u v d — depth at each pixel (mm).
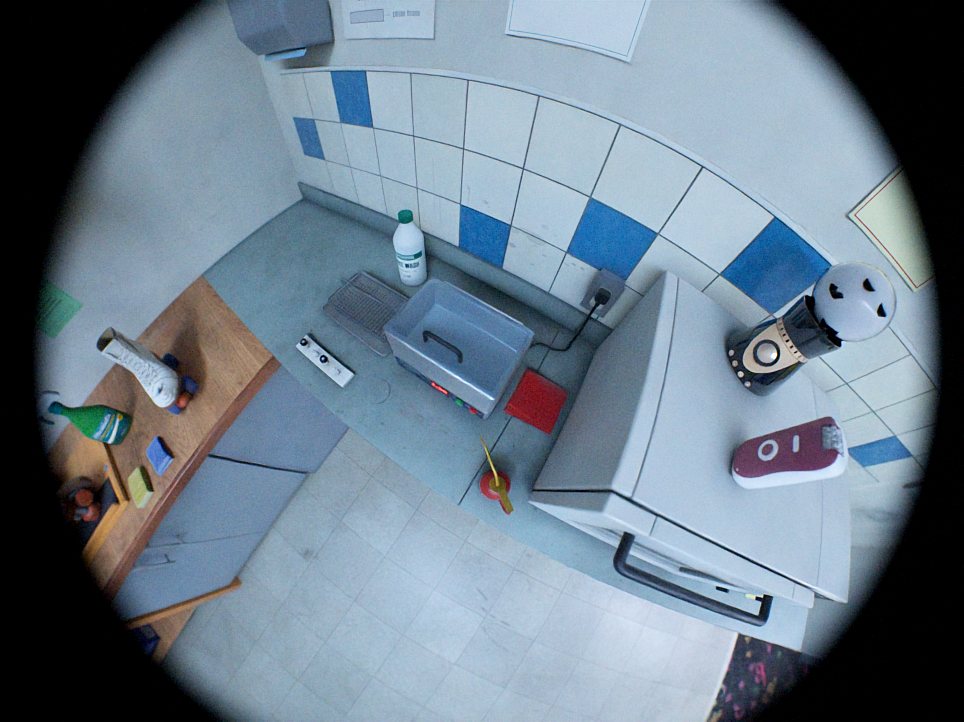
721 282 420
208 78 400
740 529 230
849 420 371
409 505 1259
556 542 504
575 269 617
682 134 294
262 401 730
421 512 1250
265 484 877
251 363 609
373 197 785
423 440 585
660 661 886
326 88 501
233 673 622
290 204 956
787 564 202
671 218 400
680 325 376
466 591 1077
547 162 450
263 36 313
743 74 184
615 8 201
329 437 1245
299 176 906
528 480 567
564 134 391
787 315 267
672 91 255
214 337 626
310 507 1167
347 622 913
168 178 471
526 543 499
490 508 529
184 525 521
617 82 286
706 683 780
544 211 542
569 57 287
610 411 382
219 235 736
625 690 810
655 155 337
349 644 856
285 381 800
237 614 795
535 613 1042
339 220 920
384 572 1074
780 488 257
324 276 777
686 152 303
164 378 438
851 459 416
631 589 453
